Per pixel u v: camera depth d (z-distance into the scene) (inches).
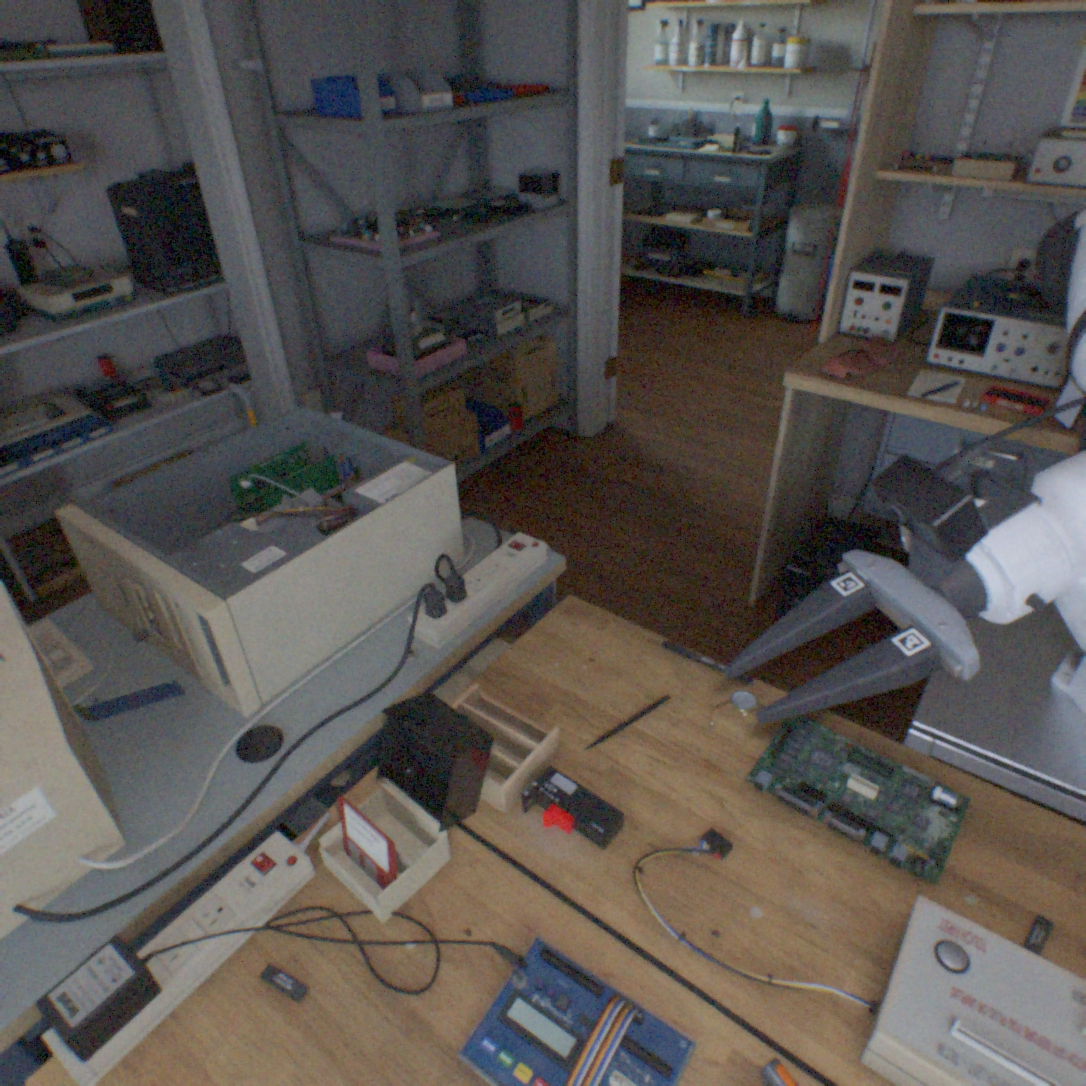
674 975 29.00
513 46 103.79
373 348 100.60
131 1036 27.33
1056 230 29.29
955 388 69.45
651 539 104.47
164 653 41.89
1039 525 21.59
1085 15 68.73
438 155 109.78
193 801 34.35
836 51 155.49
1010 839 33.59
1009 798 35.29
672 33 172.88
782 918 30.94
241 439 49.03
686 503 111.72
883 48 64.96
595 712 40.15
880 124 70.97
